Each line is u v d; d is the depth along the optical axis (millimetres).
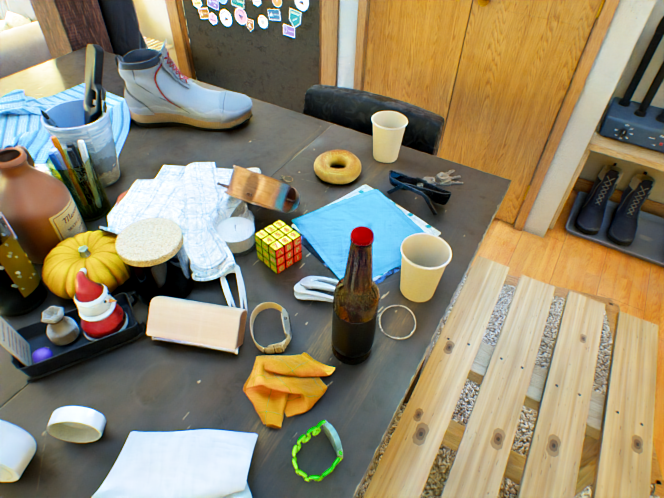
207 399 620
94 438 571
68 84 1271
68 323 648
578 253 2161
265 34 2380
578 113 1813
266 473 555
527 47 1769
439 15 1870
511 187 2162
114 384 631
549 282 2022
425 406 930
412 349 688
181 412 606
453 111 2088
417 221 897
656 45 1799
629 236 2157
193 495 505
